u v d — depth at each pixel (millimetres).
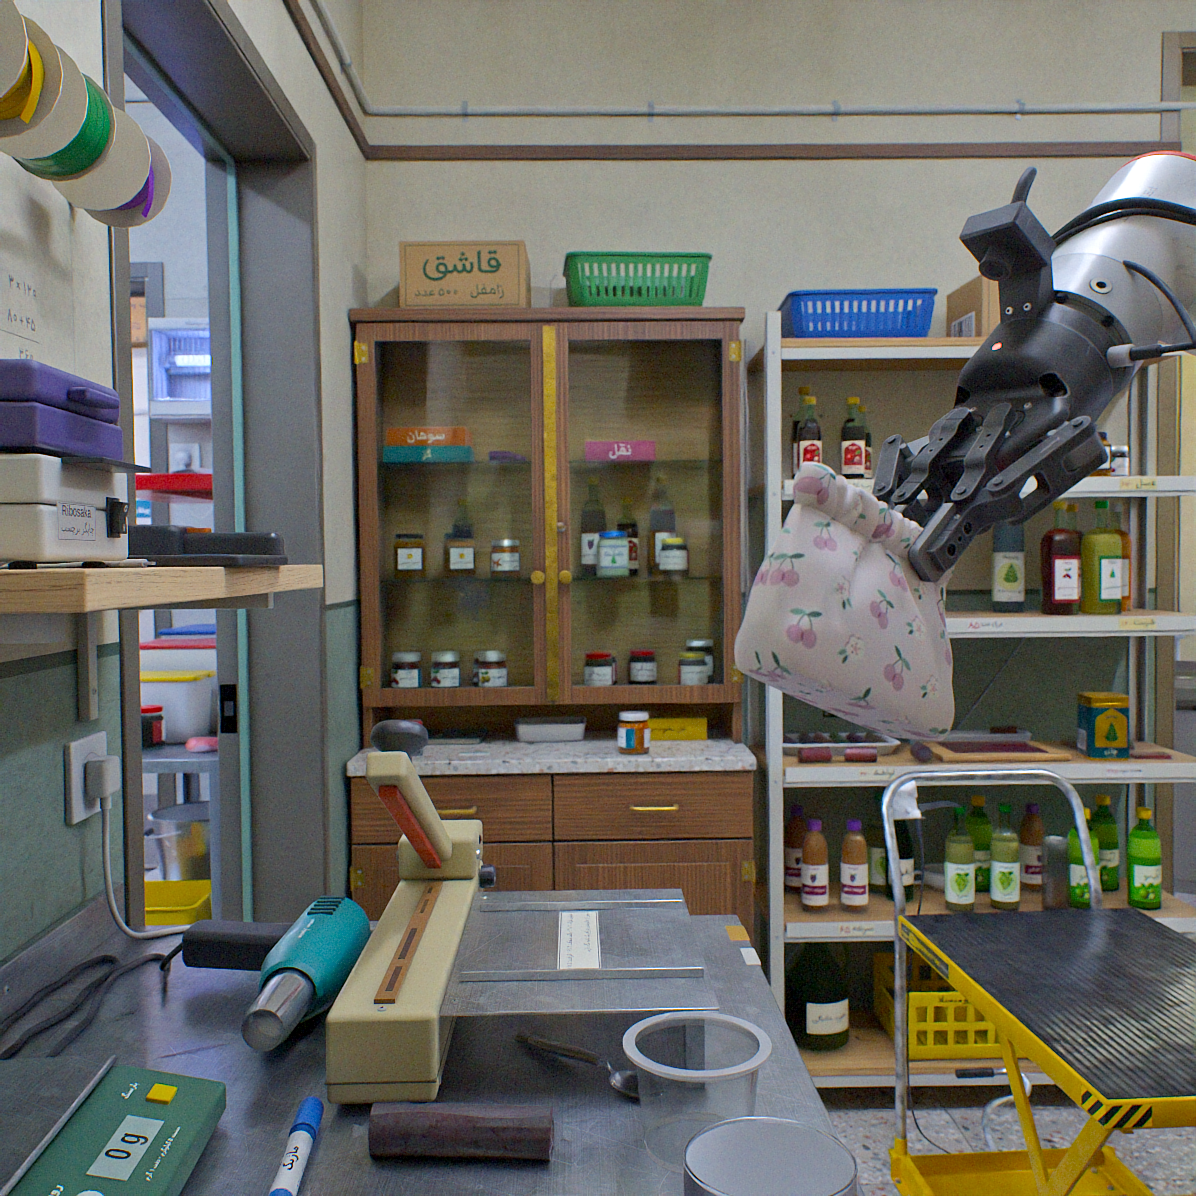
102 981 1067
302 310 2213
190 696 2474
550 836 2470
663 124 2829
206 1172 738
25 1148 672
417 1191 712
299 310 2213
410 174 2820
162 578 754
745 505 2847
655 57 2824
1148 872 2626
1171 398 2873
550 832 2470
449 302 2591
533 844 2470
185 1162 711
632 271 2840
